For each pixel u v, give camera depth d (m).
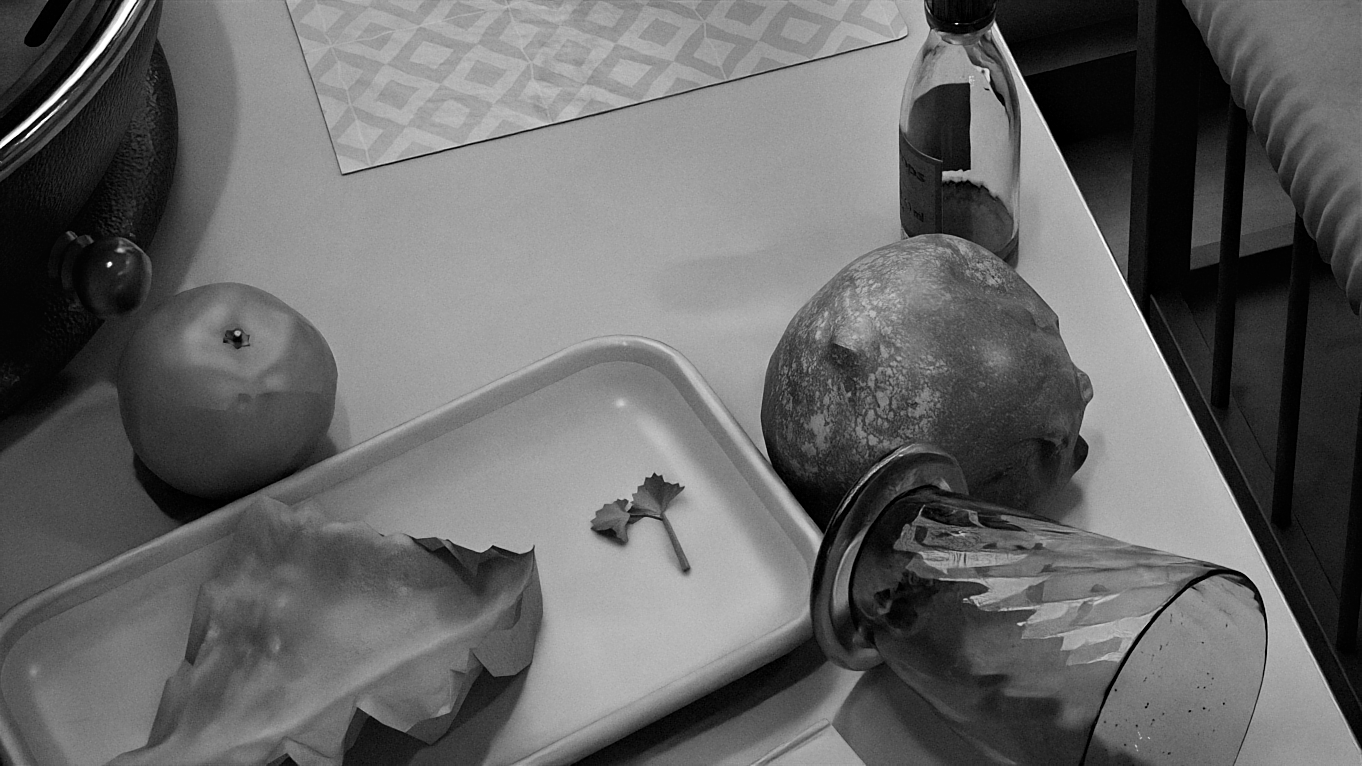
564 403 1.155
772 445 1.122
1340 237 1.693
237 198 1.241
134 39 1.140
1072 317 1.190
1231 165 1.942
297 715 1.071
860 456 1.095
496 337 1.190
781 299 1.199
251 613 1.087
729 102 1.271
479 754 1.060
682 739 1.067
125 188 1.218
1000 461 1.096
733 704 1.076
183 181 1.248
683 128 1.262
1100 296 1.197
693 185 1.240
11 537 1.131
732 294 1.202
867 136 1.257
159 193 1.223
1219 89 2.419
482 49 1.293
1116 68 2.378
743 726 1.070
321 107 1.273
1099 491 1.135
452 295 1.204
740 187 1.239
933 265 1.117
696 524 1.123
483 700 1.074
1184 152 2.061
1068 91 2.377
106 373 1.182
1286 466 1.958
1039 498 1.111
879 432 1.094
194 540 1.105
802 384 1.109
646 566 1.111
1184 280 2.124
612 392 1.160
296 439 1.117
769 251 1.216
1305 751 1.059
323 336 1.143
